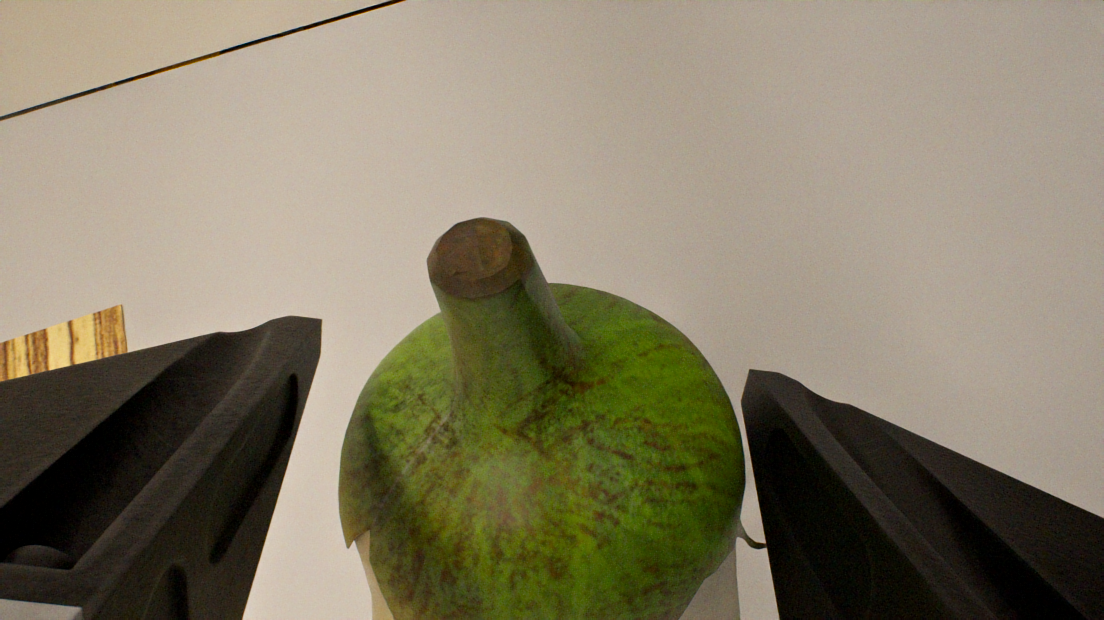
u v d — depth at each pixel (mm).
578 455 84
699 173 302
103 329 287
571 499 83
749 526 249
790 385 104
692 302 281
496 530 83
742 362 271
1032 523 74
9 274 299
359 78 329
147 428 76
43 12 297
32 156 322
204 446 67
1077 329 269
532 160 308
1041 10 327
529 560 83
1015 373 264
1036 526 74
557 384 83
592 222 296
